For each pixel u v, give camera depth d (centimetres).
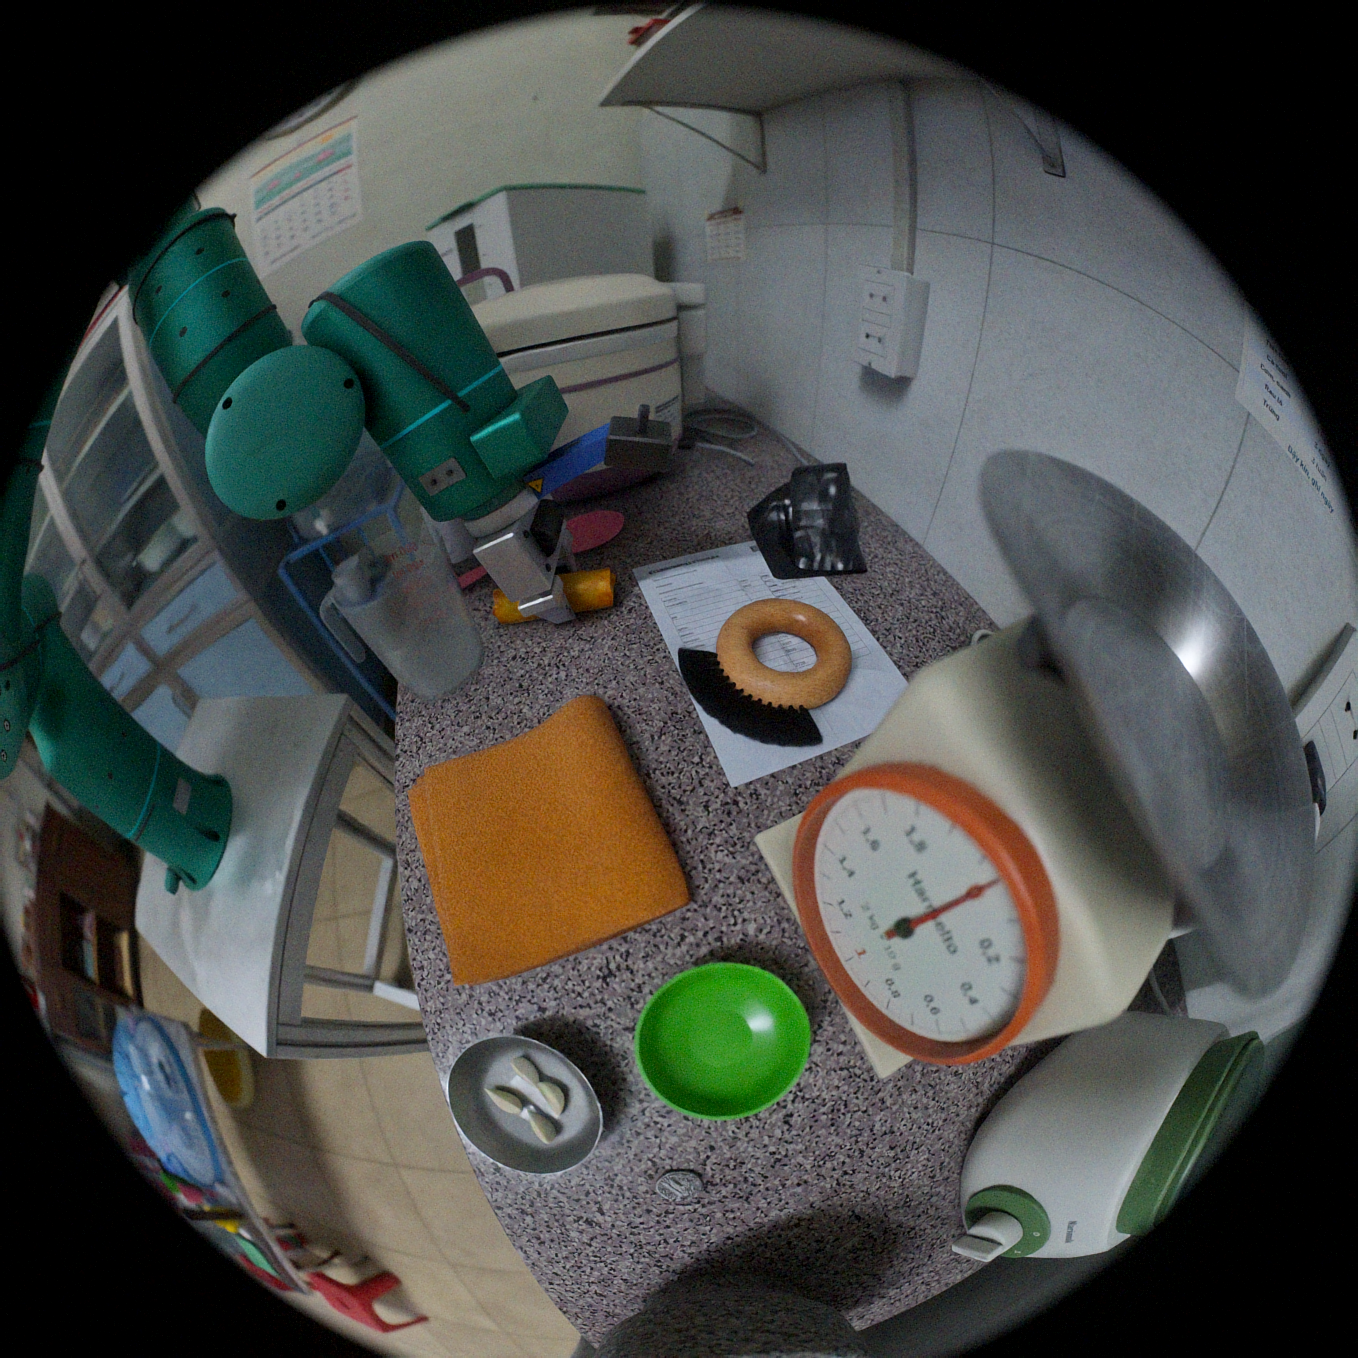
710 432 58.8
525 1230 11.6
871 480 46.9
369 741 45.3
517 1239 10.9
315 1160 46.0
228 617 63.3
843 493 38.7
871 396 39.6
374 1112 64.4
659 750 30.4
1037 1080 12.4
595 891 23.2
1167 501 13.3
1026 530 9.5
